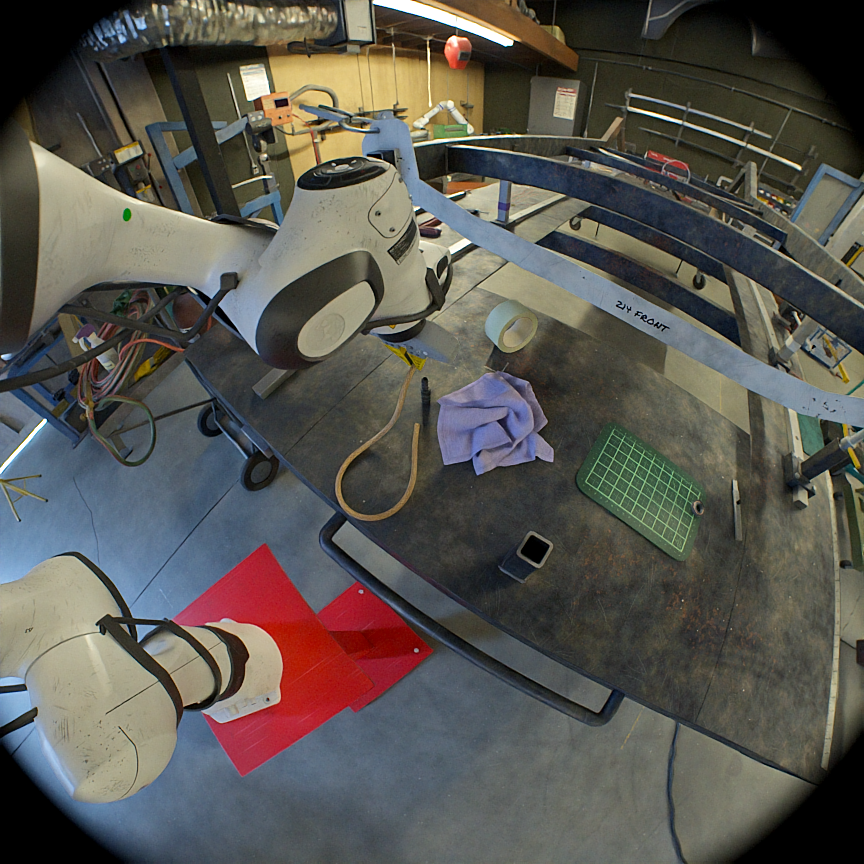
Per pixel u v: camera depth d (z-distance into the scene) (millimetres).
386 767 833
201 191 2302
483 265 908
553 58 2533
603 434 555
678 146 3130
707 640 325
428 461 542
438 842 624
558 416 584
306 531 1451
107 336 887
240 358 719
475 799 736
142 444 1772
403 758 859
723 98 2122
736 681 273
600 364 660
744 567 378
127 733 112
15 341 65
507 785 764
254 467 1432
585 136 4007
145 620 224
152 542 1373
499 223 1066
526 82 3715
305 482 596
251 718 362
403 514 493
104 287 149
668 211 429
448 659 1117
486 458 522
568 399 606
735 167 2730
